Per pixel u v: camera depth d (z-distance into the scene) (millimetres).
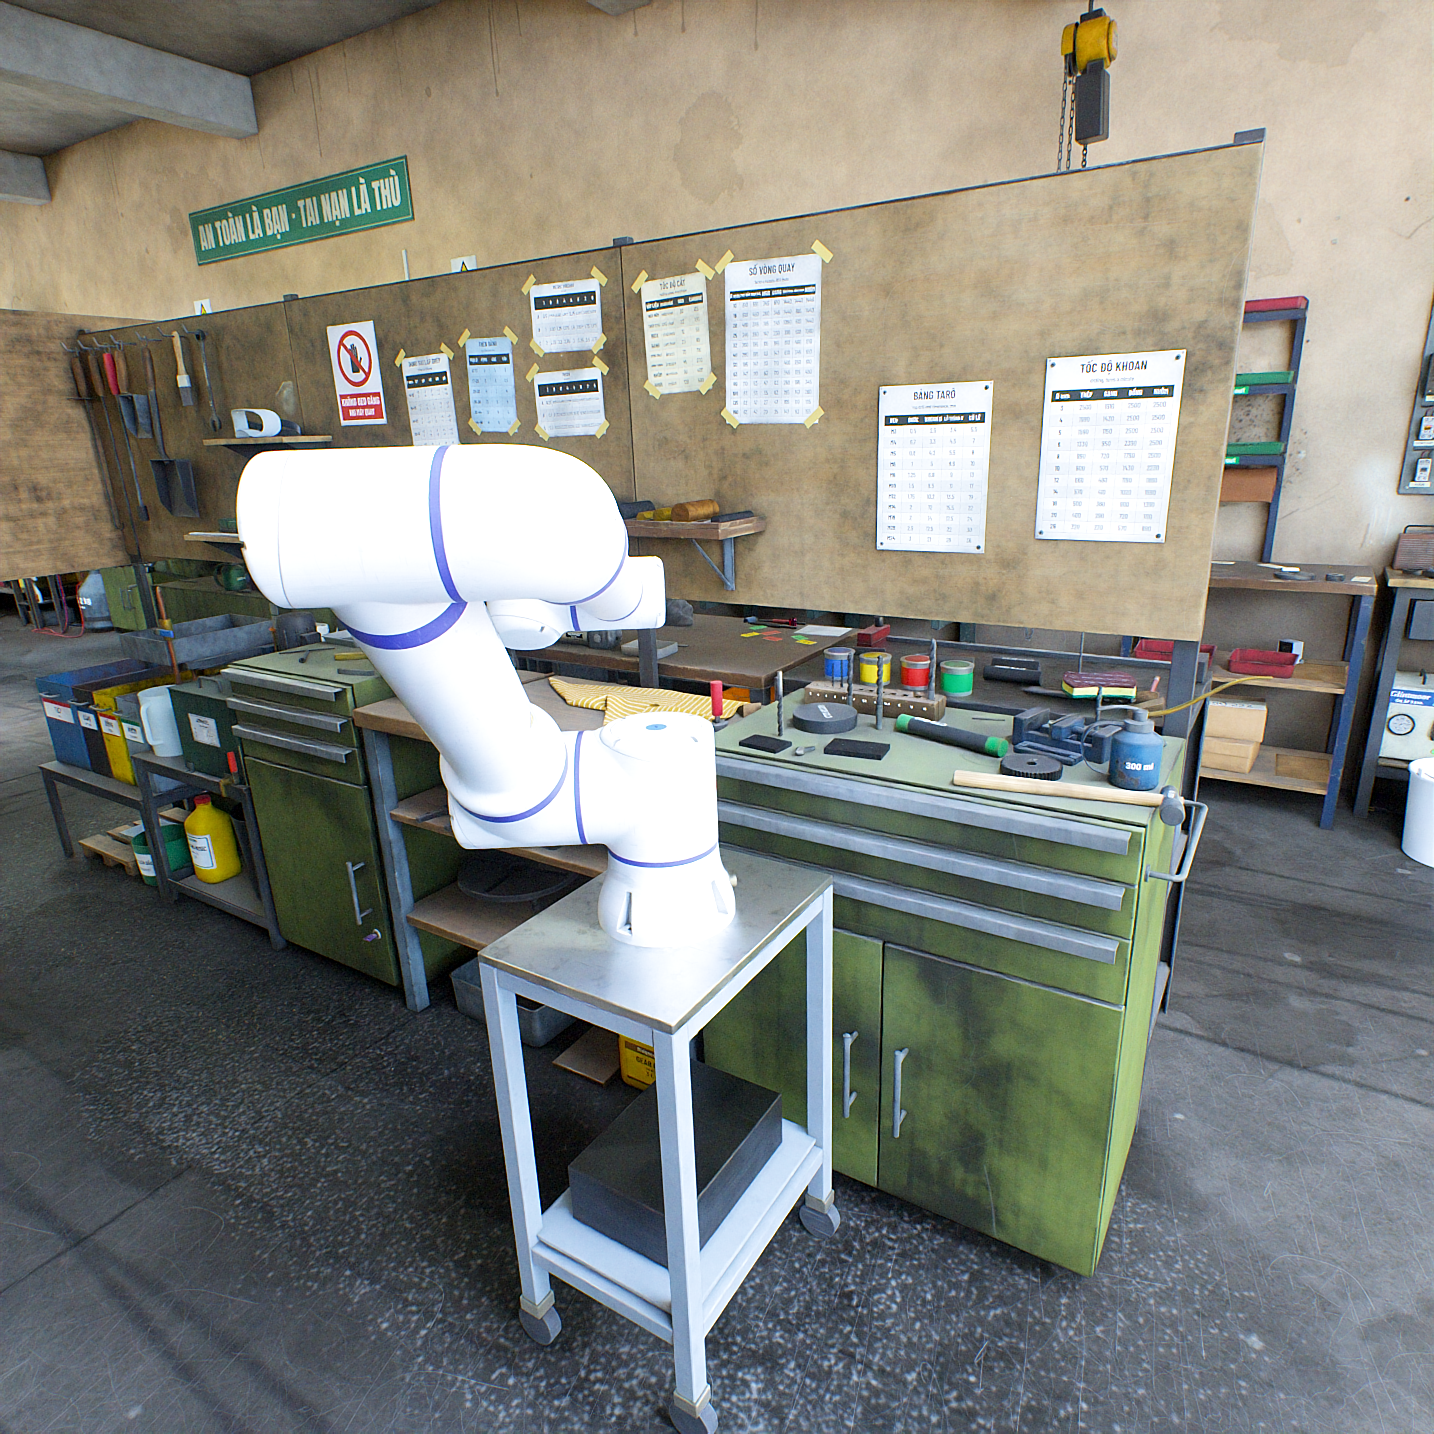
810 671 2091
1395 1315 1464
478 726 945
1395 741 3157
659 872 1238
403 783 2274
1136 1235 1622
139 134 6233
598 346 1998
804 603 1905
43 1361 1461
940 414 1650
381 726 2048
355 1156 1859
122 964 2579
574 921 1324
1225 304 1383
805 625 2578
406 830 2302
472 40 4637
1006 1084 1465
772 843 1583
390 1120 1955
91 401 3158
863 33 3667
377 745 2103
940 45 3534
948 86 3559
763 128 3983
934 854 1395
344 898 2352
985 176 3577
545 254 4761
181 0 4555
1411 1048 2073
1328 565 3292
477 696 897
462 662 837
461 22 4642
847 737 1641
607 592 936
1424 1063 2024
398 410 2380
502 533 664
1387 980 2322
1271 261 3180
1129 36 3216
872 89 3707
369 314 2339
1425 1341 1422
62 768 3127
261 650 2792
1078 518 1575
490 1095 2019
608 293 1949
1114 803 1324
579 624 1268
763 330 1786
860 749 1548
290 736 2270
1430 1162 1759
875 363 1688
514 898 2132
